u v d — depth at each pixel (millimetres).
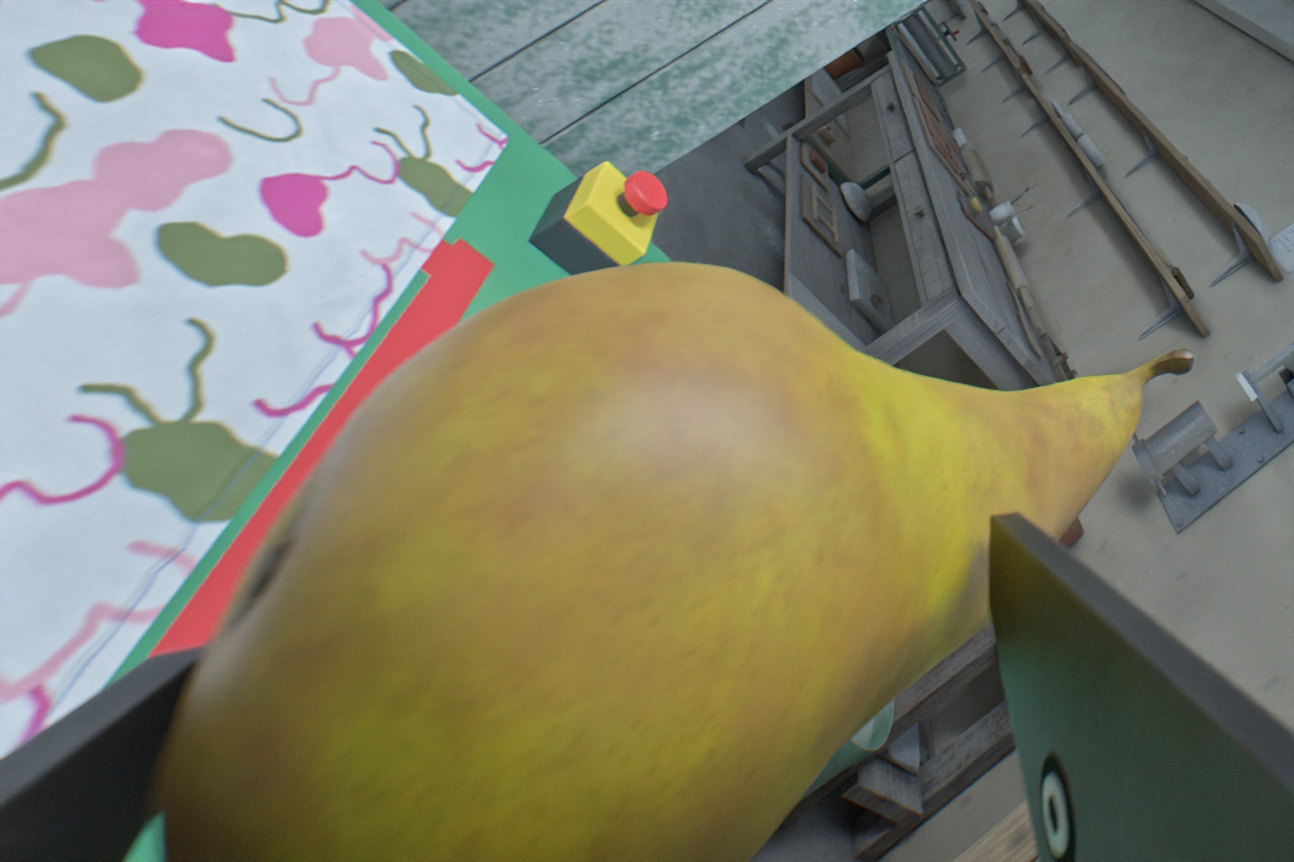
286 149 429
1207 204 2641
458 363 67
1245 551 1754
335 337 391
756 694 61
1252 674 1566
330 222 427
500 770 51
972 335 2001
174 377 320
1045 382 2081
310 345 378
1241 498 1851
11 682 237
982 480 103
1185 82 3350
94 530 272
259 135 420
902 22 4057
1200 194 2649
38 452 271
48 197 318
